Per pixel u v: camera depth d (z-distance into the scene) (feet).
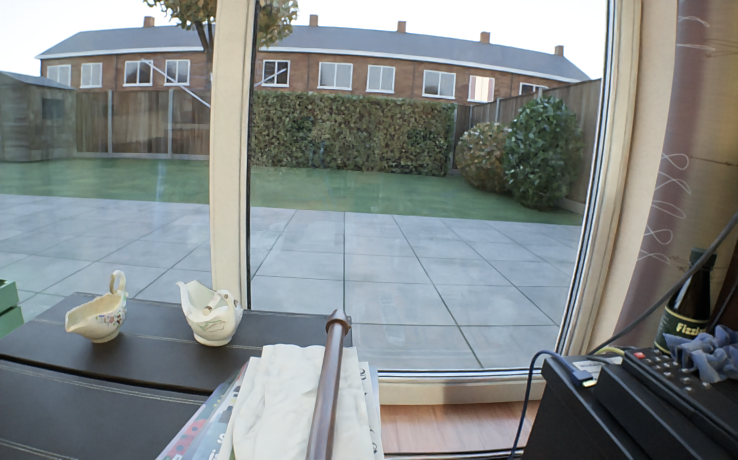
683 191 2.142
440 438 2.827
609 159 2.839
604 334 2.954
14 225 7.704
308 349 1.968
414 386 3.201
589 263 3.047
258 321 2.546
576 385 1.283
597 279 3.044
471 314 5.217
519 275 6.979
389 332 4.606
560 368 1.403
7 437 1.180
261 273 6.289
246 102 2.667
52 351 1.839
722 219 2.000
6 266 5.285
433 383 3.236
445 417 3.087
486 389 3.242
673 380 0.953
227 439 1.313
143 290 5.145
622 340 2.541
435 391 3.220
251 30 2.553
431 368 3.857
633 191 2.729
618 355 1.487
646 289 2.391
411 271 6.910
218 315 2.033
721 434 0.738
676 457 0.780
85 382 1.642
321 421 1.300
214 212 2.803
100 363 1.825
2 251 5.931
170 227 8.752
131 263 6.153
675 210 2.196
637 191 2.681
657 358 1.070
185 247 7.325
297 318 2.643
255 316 2.615
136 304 2.577
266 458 1.203
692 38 1.940
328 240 8.639
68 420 1.368
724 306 1.473
